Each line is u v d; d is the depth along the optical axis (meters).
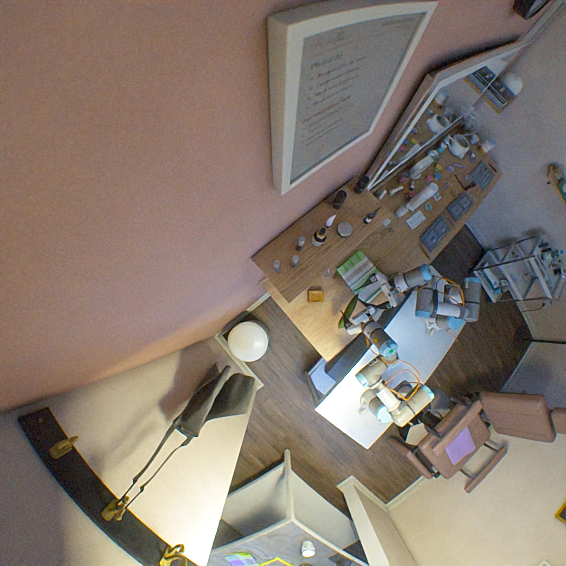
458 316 0.847
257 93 0.190
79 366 0.384
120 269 0.269
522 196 1.345
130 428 0.532
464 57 0.364
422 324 1.221
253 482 1.592
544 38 0.457
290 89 0.178
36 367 0.255
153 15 0.076
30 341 0.209
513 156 1.215
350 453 1.822
